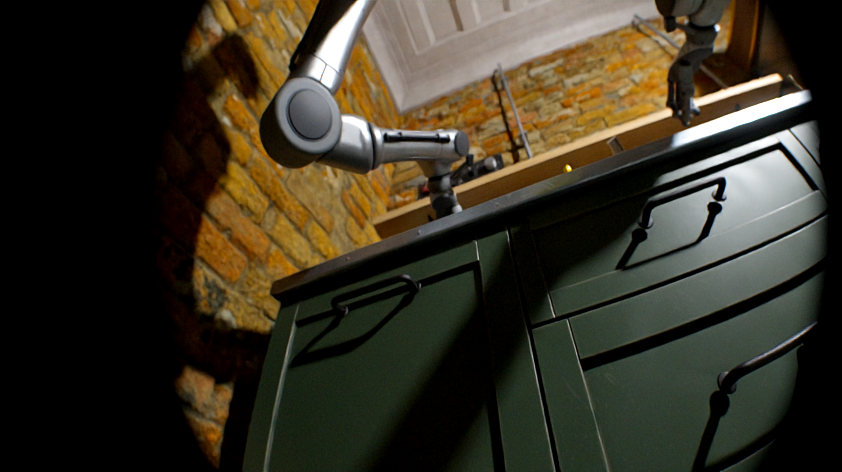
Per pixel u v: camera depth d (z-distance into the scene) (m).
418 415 0.379
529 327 0.417
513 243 0.481
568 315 0.393
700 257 0.376
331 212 1.081
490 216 0.508
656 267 0.388
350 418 0.401
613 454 0.295
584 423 0.315
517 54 2.036
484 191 0.999
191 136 0.576
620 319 0.366
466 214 0.520
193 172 0.581
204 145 0.612
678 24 0.493
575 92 1.642
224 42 0.715
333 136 0.437
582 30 1.978
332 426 0.401
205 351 0.512
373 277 0.530
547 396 0.342
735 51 1.273
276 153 0.421
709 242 0.382
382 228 1.043
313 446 0.391
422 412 0.380
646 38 1.759
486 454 0.332
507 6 1.896
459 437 0.350
